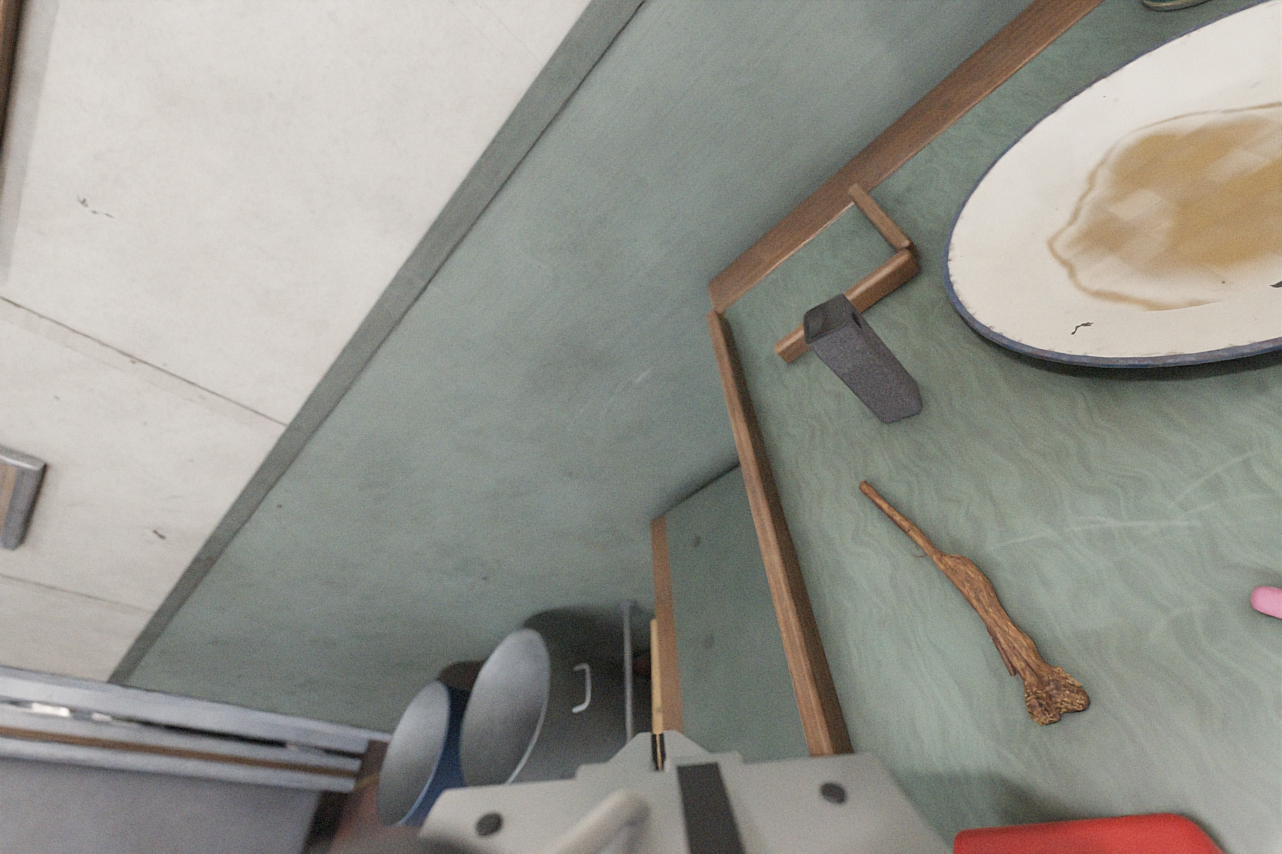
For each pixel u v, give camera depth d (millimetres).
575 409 768
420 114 492
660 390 750
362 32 447
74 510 872
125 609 1103
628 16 445
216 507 885
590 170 535
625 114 500
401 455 818
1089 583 231
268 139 500
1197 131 292
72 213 539
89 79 460
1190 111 301
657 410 778
